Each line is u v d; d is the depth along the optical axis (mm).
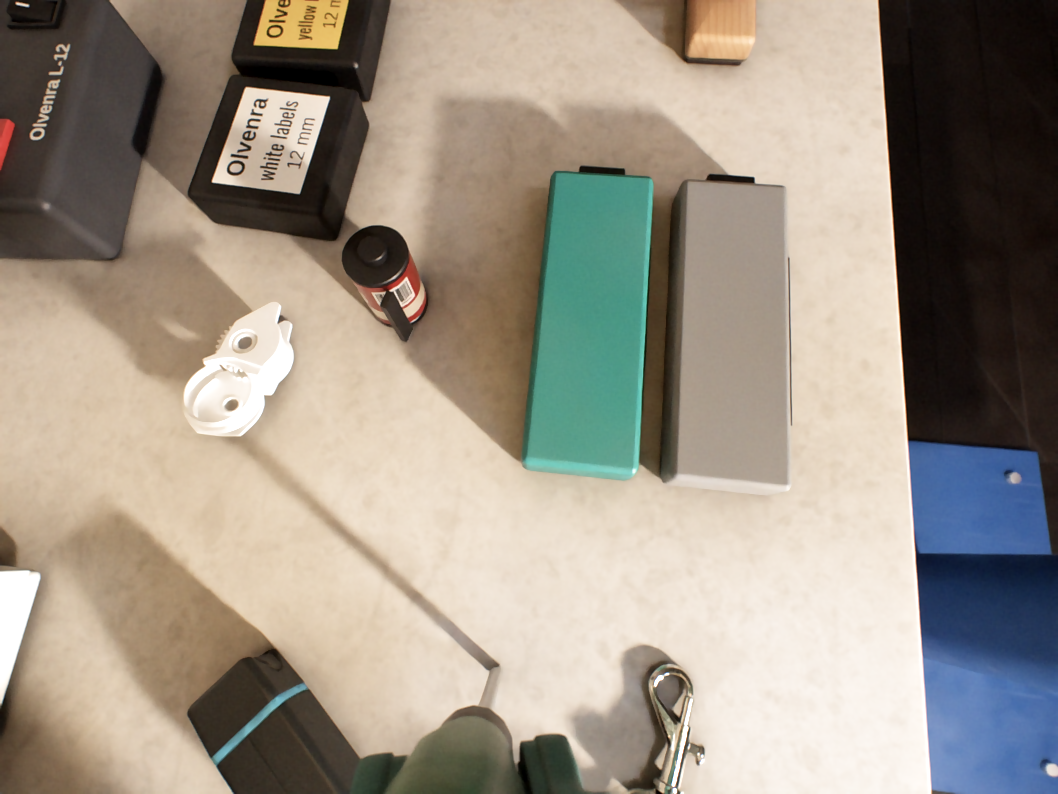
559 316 225
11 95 237
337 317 252
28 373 253
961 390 1007
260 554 227
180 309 257
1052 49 1180
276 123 251
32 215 227
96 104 247
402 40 290
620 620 214
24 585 217
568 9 290
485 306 250
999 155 1123
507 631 215
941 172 1119
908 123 1152
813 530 218
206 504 233
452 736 100
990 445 980
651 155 265
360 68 262
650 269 250
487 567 221
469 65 284
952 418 995
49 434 245
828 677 205
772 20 281
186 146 280
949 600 678
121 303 259
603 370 219
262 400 235
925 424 995
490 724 117
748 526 220
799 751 200
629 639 212
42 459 242
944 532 935
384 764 115
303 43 262
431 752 91
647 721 205
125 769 209
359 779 111
